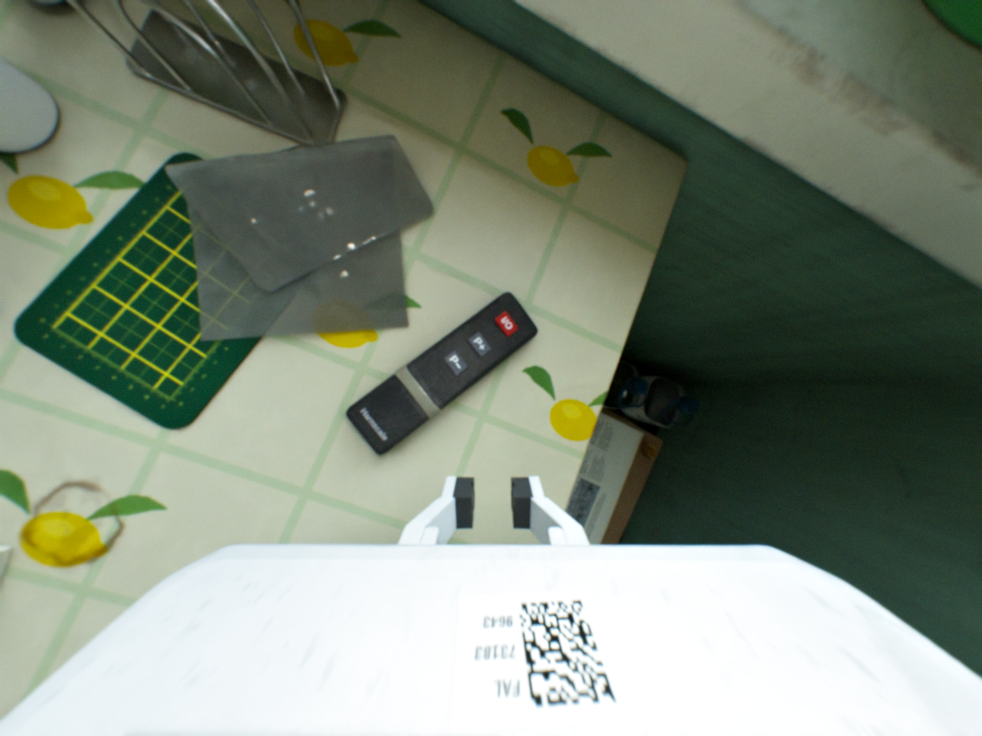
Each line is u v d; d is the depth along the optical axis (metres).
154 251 0.180
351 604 0.063
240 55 0.191
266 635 0.058
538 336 0.221
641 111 0.239
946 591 0.367
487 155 0.220
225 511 0.183
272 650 0.055
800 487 0.544
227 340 0.185
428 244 0.210
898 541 0.416
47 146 0.175
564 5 0.134
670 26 0.127
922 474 0.419
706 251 0.359
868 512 0.453
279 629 0.059
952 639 0.351
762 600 0.063
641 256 0.238
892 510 0.432
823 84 0.126
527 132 0.226
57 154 0.176
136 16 0.186
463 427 0.209
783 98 0.135
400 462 0.201
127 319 0.176
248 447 0.186
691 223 0.327
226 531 0.182
